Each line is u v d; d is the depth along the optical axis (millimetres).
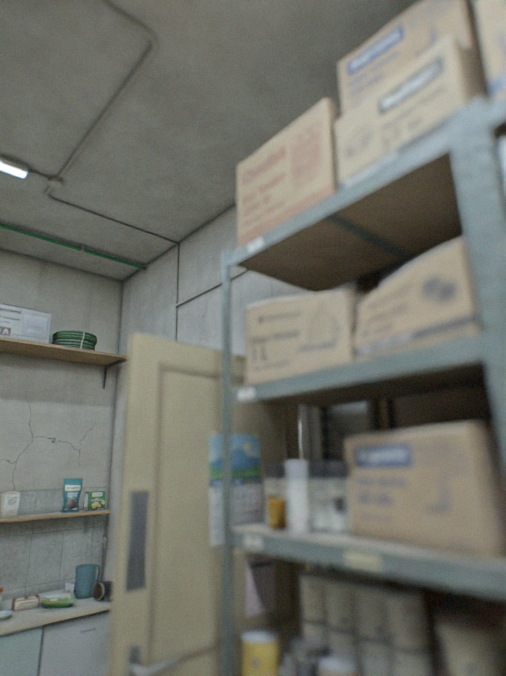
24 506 2985
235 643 1588
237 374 1865
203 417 1696
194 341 2851
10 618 2436
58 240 3155
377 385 1427
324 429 1889
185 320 2975
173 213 2850
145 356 1578
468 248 1072
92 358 3320
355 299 1421
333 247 1637
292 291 2257
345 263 1767
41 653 2433
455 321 1049
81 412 3366
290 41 1735
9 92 1945
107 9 1594
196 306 2903
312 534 1285
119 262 3497
